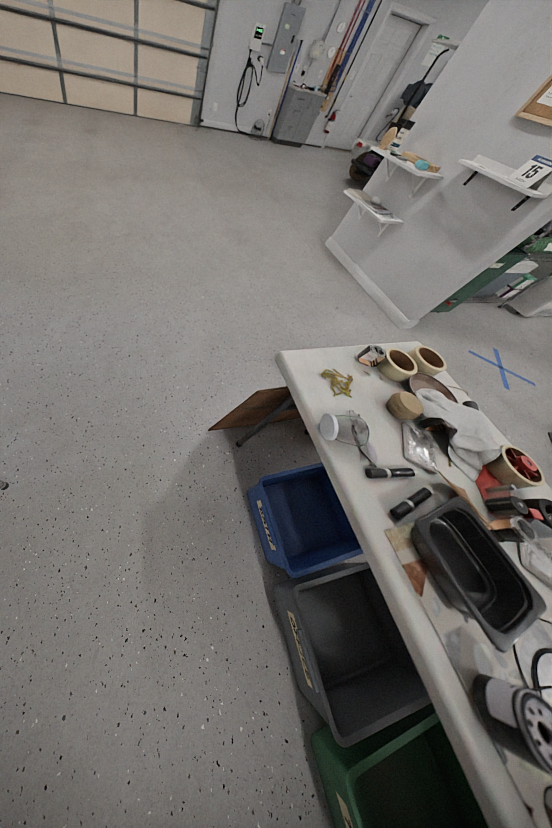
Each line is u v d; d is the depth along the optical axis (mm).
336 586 1007
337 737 671
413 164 1923
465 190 1732
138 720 759
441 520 557
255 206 3229
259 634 913
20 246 1972
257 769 744
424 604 464
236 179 3704
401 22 4676
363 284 2473
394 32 4764
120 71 4332
